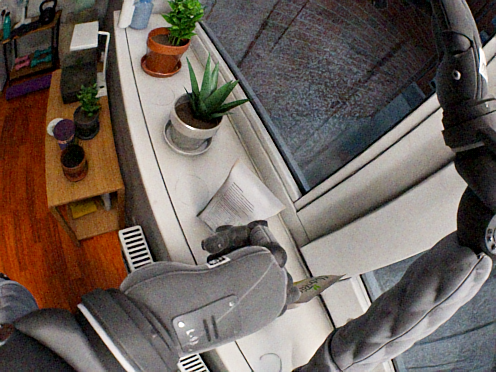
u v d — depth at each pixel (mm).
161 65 513
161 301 104
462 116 98
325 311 444
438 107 219
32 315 60
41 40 1070
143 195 625
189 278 116
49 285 804
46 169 592
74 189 624
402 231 279
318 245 415
